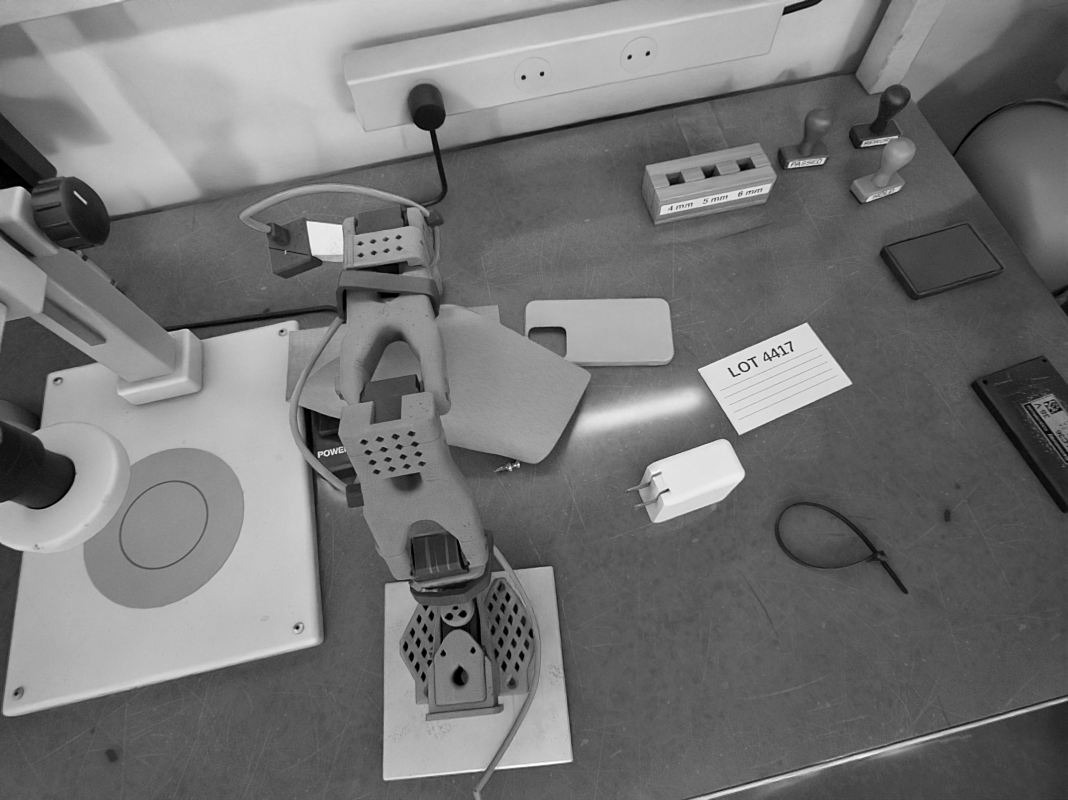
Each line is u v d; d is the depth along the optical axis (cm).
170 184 70.3
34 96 57.8
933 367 58.2
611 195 69.2
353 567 52.6
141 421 57.4
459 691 40.2
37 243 40.0
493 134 74.3
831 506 53.0
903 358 58.8
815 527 52.3
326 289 65.4
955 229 63.7
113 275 67.6
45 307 44.2
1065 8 76.2
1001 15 75.0
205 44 57.2
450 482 33.4
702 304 62.4
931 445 54.9
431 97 56.4
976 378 57.5
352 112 67.2
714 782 44.7
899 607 49.2
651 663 48.3
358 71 56.3
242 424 56.8
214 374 59.2
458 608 42.2
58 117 60.2
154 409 57.9
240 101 63.1
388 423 30.3
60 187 38.3
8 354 63.7
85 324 47.4
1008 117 69.7
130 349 51.5
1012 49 80.5
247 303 65.1
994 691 46.3
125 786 46.2
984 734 112.6
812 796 109.8
